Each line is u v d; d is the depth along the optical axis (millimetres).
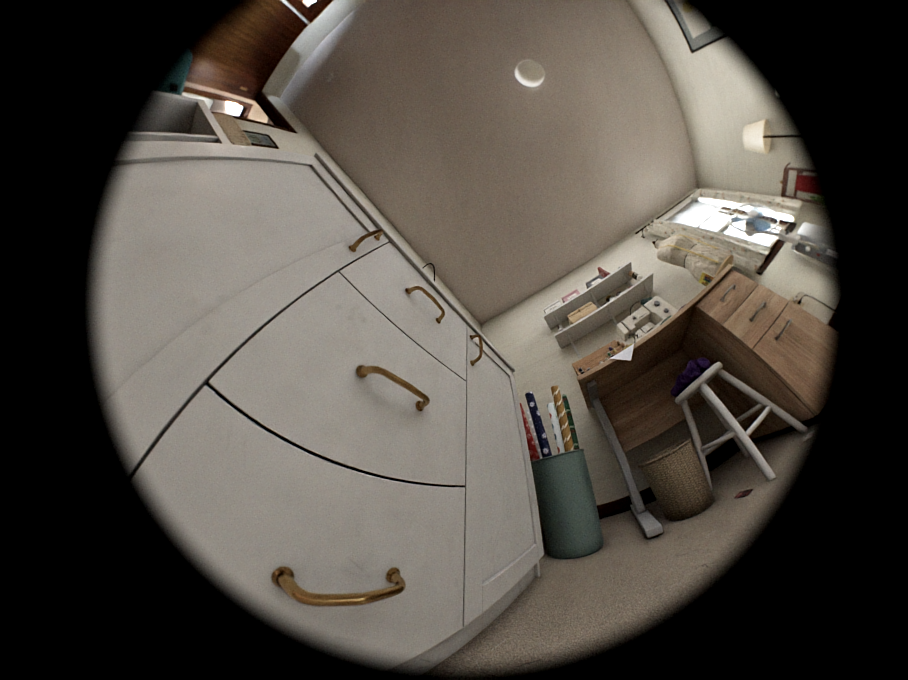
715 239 617
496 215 1809
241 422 66
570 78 787
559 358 1427
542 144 1319
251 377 95
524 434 559
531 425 825
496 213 1796
